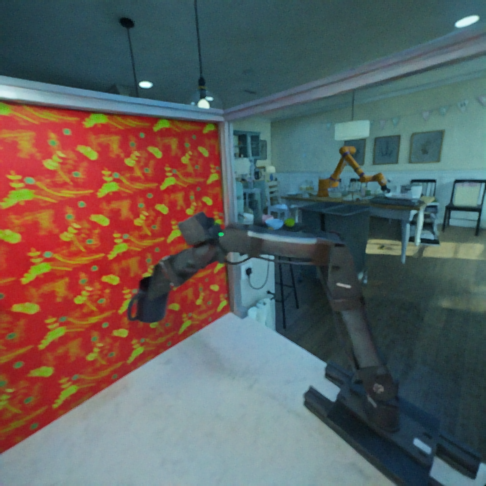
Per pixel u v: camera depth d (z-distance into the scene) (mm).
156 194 757
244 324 972
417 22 2295
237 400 664
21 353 580
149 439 587
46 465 554
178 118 761
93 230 647
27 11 1870
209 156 878
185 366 784
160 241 786
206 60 2799
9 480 527
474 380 1445
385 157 4983
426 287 2426
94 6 1825
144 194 731
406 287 2440
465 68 3679
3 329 552
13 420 588
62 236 602
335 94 577
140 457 554
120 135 664
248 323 977
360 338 505
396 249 3416
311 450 548
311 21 2139
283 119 6624
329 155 5863
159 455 555
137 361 783
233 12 1951
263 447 557
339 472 511
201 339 901
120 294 718
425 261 3004
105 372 718
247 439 574
